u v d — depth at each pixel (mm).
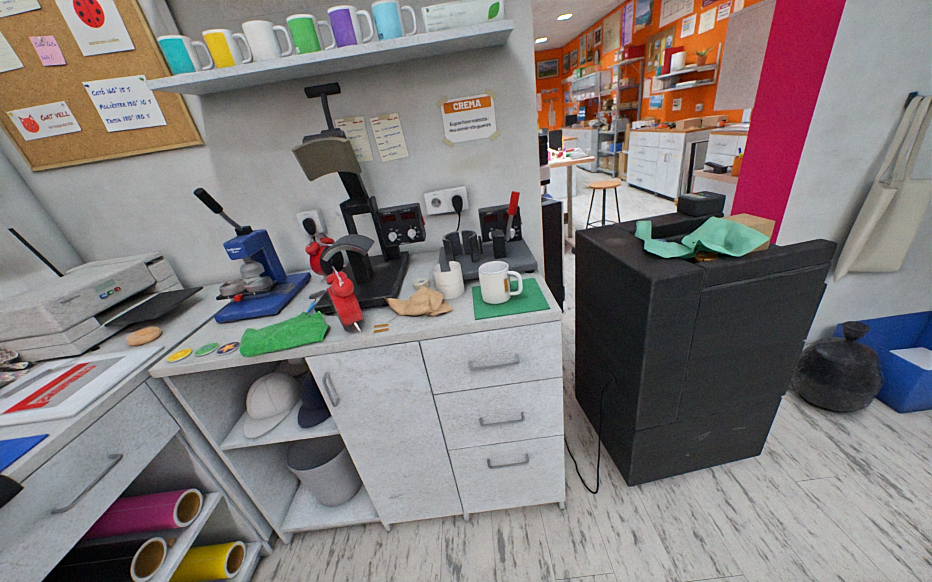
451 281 991
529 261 1083
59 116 1164
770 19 1429
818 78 1235
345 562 1244
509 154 1291
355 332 920
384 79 1163
